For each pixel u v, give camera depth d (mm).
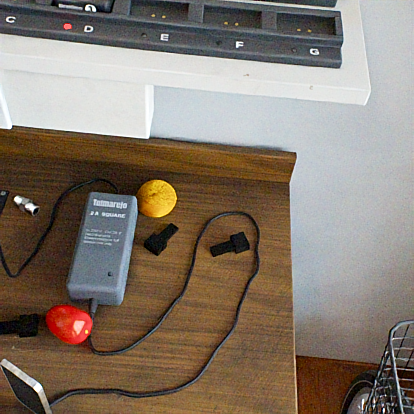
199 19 646
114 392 851
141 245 1008
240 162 1077
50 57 625
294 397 869
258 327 931
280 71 638
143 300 946
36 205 1019
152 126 1061
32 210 1013
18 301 931
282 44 646
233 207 1071
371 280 1428
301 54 638
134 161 1094
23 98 677
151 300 947
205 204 1071
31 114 696
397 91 963
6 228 1011
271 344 915
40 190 1065
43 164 1102
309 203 1208
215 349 898
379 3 842
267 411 854
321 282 1452
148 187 1041
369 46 898
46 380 859
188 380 872
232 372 884
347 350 1745
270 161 1070
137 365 881
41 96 672
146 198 1030
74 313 867
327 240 1308
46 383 857
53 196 1059
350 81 635
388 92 966
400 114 1001
